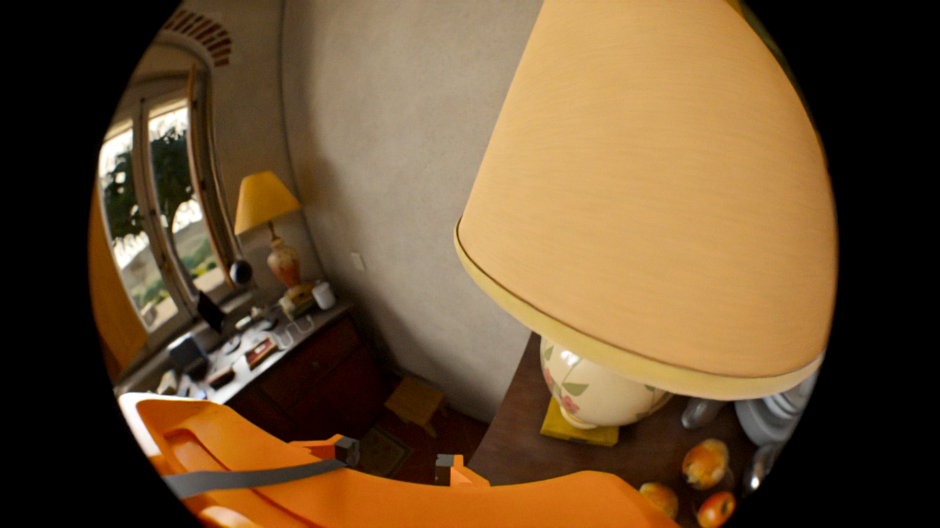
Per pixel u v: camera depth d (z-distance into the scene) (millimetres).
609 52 51
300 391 660
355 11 397
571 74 67
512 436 310
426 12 339
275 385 563
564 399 200
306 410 667
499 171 110
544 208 78
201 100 428
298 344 667
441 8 321
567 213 69
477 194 137
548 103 79
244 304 784
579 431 264
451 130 479
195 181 465
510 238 92
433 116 482
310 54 572
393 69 463
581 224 64
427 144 527
